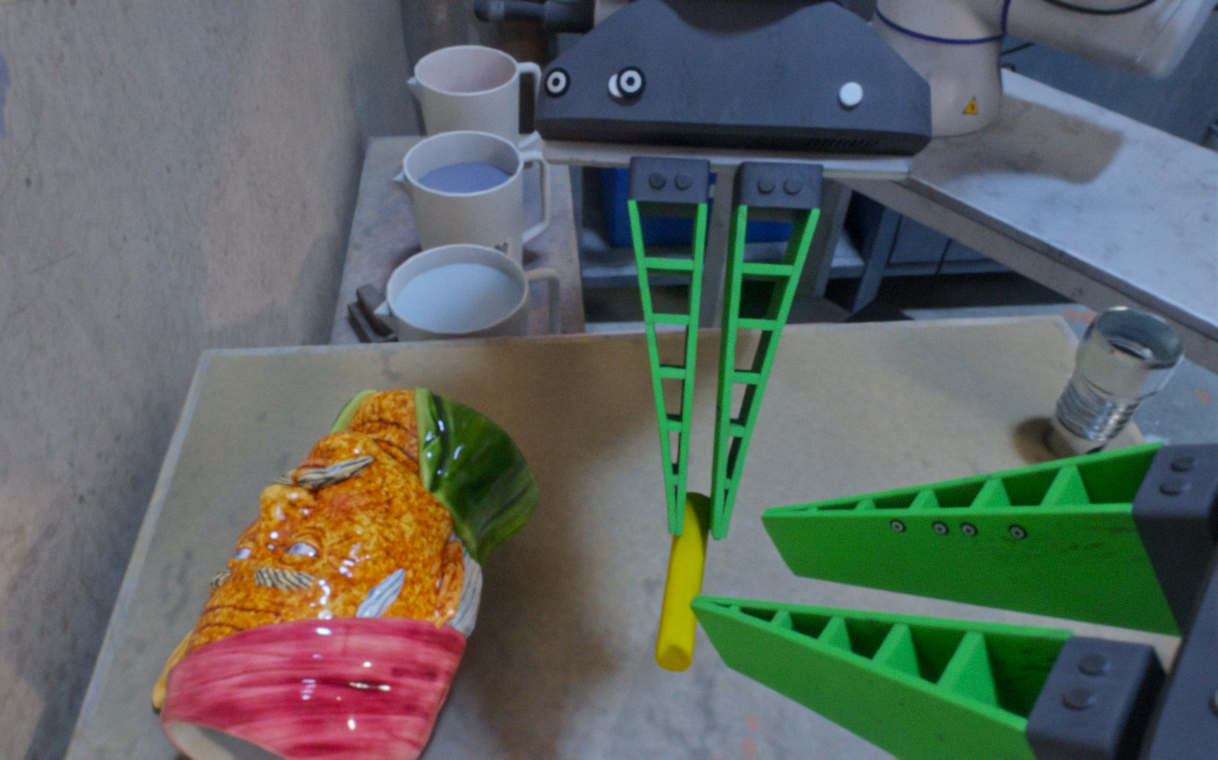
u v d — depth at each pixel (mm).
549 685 426
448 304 823
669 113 231
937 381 578
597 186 1902
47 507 440
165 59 611
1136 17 875
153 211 582
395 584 351
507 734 410
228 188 729
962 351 599
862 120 228
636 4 231
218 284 696
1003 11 959
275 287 848
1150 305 887
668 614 240
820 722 417
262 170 825
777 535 237
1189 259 919
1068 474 181
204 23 690
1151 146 1079
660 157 238
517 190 957
